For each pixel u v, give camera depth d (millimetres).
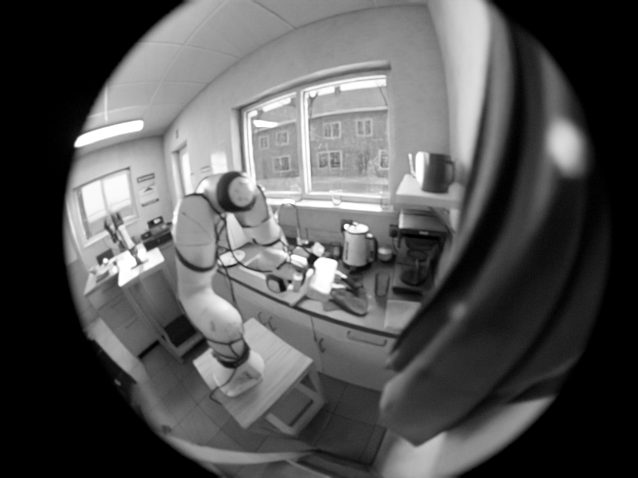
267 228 507
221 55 778
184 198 301
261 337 626
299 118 1131
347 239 915
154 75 525
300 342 900
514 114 62
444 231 593
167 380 648
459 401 72
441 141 757
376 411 761
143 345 744
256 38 716
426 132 771
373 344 596
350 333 675
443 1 183
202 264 319
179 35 306
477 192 103
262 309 916
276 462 145
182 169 2201
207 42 538
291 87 1036
